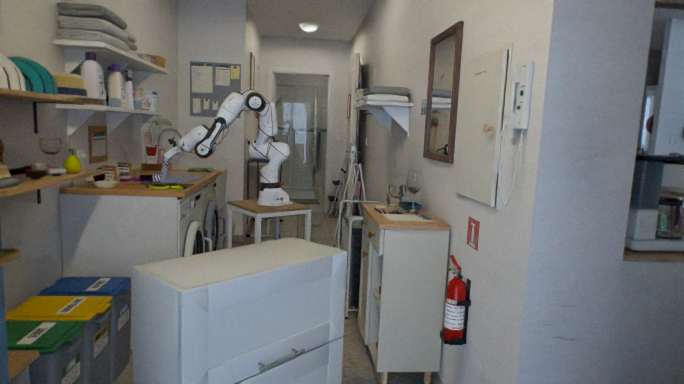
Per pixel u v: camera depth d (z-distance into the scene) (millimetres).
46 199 2385
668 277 1627
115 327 2285
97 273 2592
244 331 1656
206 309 1520
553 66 1426
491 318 1770
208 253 1888
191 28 4863
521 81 1539
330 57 6944
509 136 1663
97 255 2579
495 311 1737
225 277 1602
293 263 1801
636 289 1621
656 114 5074
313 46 6898
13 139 2093
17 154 2126
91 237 2562
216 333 1568
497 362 1707
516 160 1605
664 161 1590
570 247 1513
